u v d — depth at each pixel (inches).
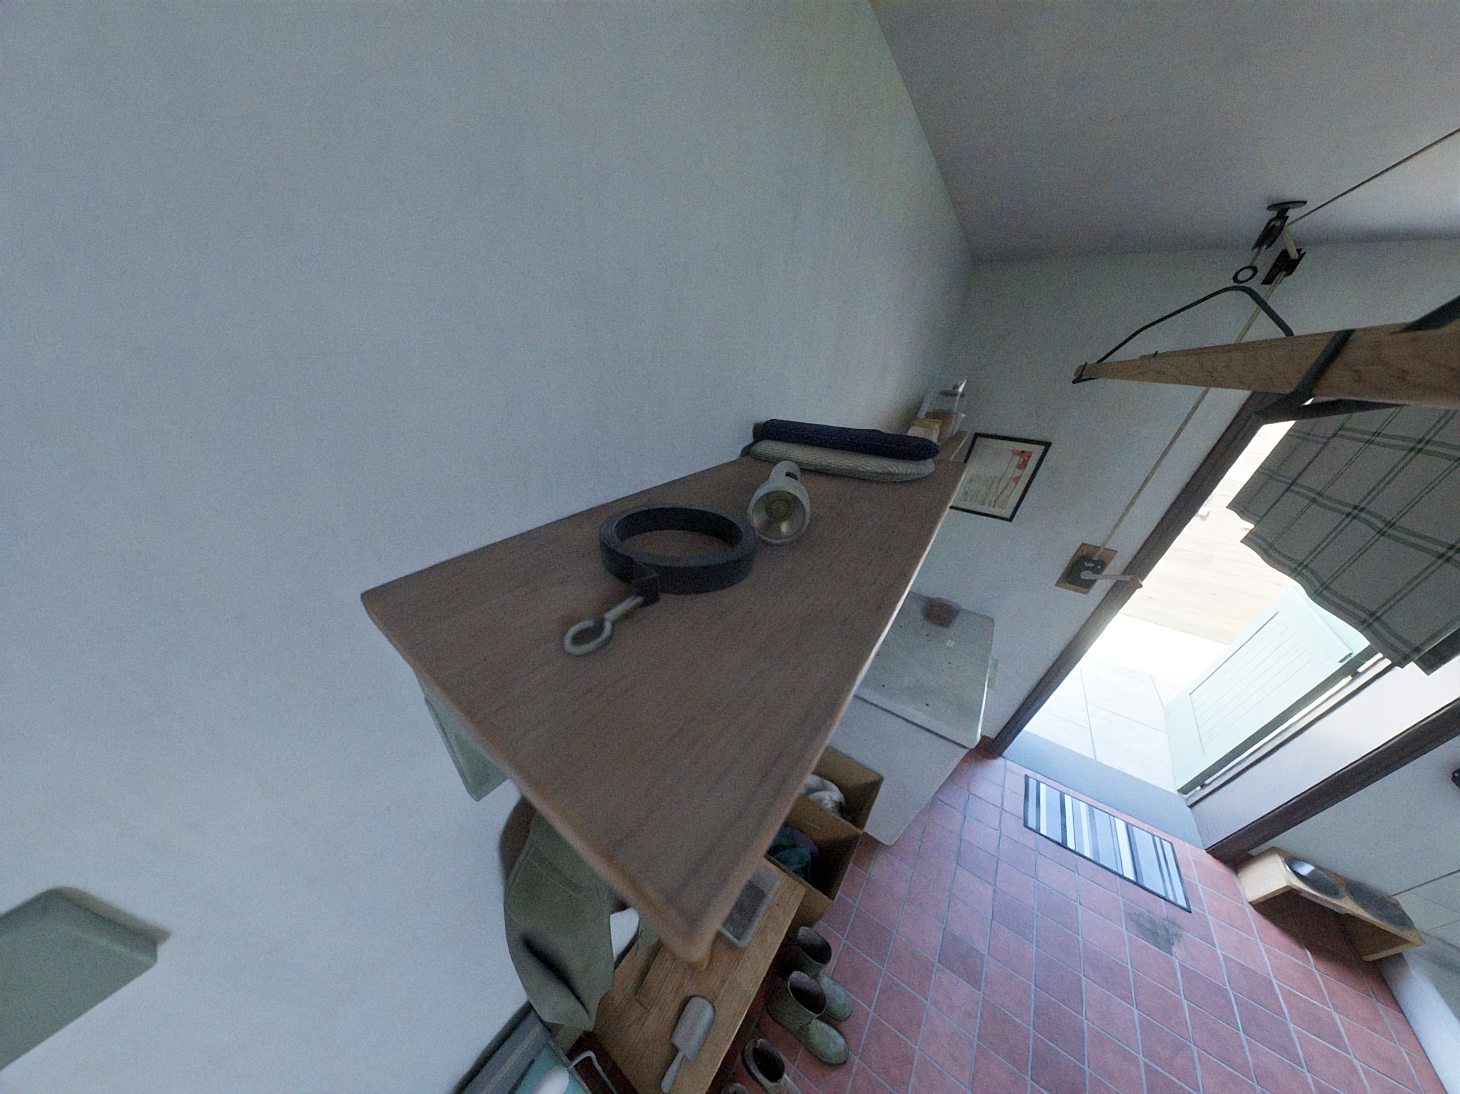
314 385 7.28
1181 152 23.82
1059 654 69.14
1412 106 17.26
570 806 4.82
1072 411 55.67
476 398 9.81
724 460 20.24
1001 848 67.13
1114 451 54.31
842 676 6.75
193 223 5.36
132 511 6.01
